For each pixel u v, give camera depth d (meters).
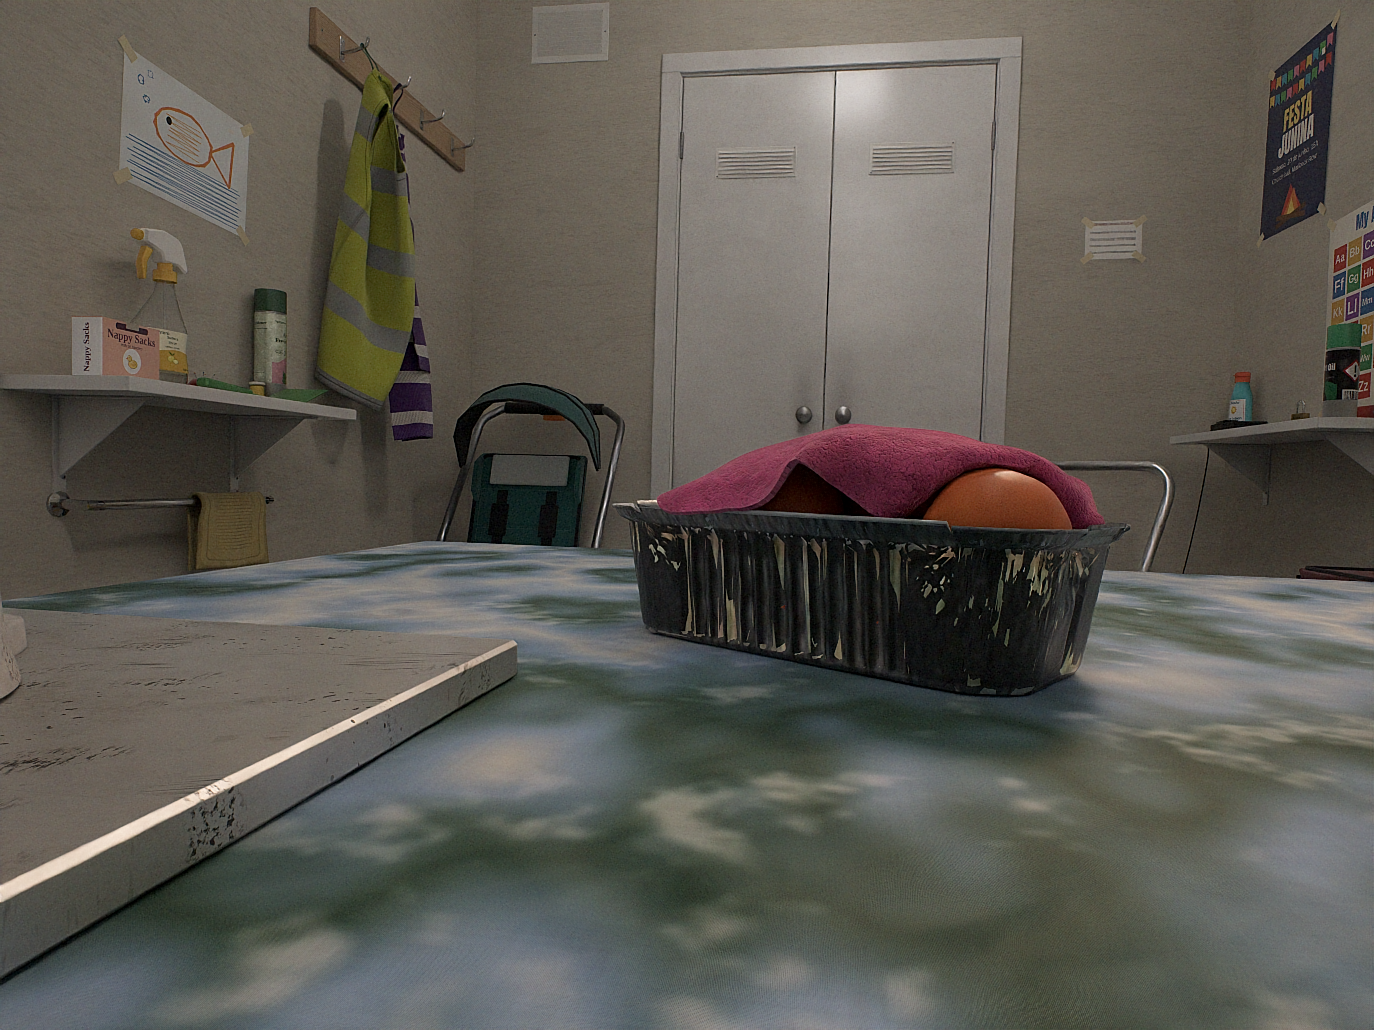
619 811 0.191
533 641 0.382
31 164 1.220
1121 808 0.202
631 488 2.654
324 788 0.200
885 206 2.504
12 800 0.152
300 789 0.187
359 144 1.878
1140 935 0.144
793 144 2.538
